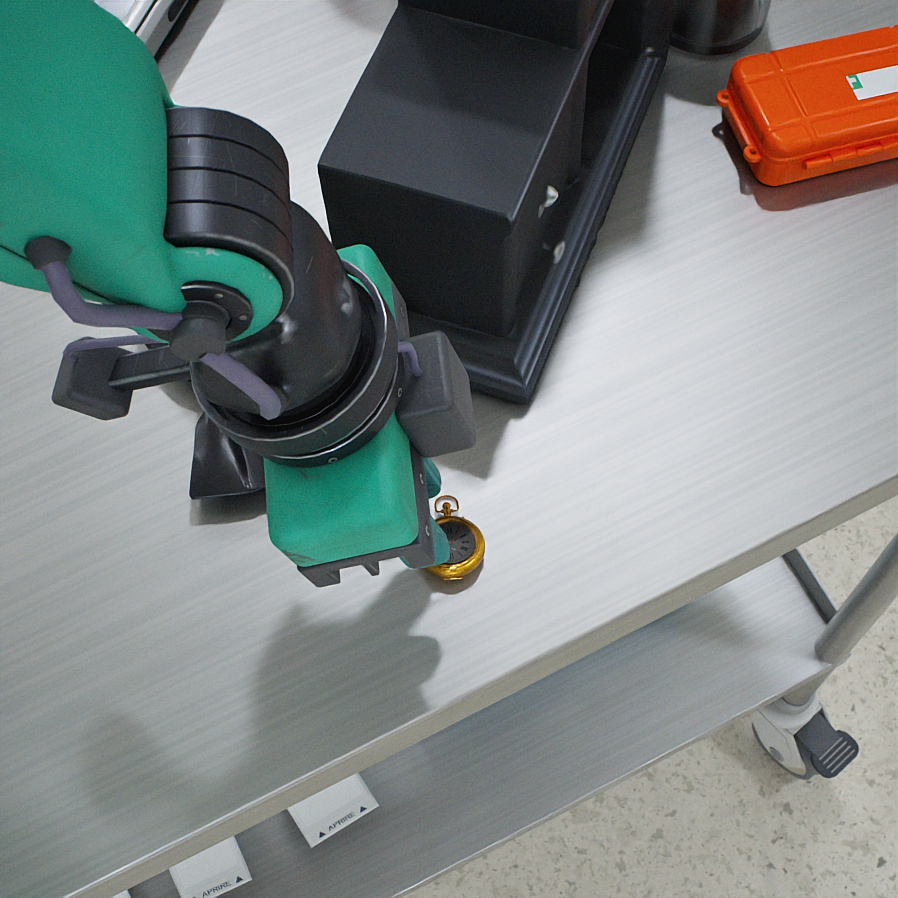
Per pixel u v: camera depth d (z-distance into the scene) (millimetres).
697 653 1235
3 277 331
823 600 1227
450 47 574
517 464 639
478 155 555
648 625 1244
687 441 640
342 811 1170
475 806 1198
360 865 1185
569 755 1209
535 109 561
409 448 473
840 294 663
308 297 390
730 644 1236
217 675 612
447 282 607
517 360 633
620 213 681
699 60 711
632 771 1204
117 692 611
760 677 1226
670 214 680
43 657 617
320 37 723
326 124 704
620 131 675
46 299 676
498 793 1201
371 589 622
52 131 300
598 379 652
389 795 1203
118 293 342
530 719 1220
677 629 1242
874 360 651
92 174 308
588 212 660
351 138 561
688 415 645
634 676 1230
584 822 1492
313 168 695
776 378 650
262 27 727
